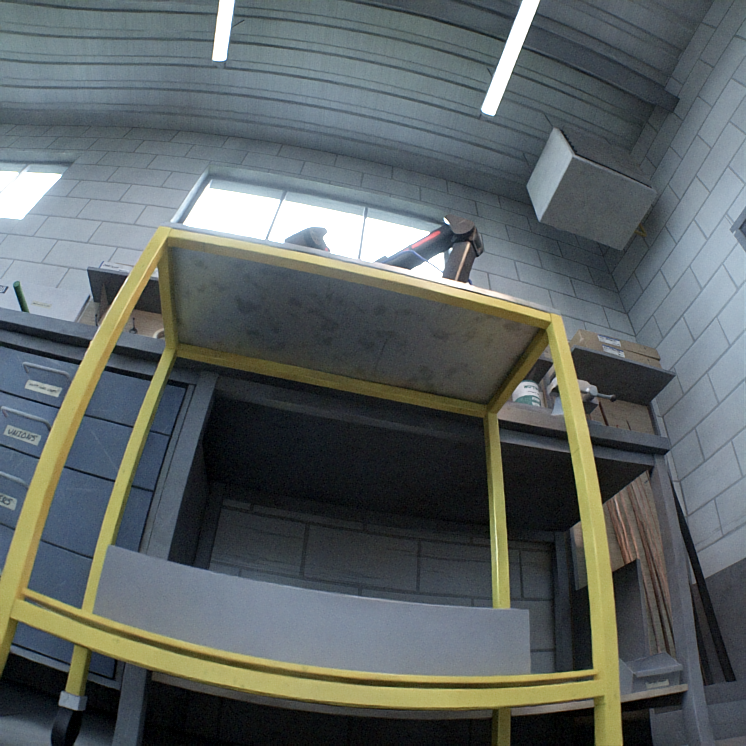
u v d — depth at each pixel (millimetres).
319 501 1621
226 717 1167
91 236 2235
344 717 1254
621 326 2776
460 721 1303
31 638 648
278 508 1599
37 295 1887
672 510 1165
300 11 2403
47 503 491
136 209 2434
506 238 3031
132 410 1001
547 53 2517
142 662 409
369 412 1154
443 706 457
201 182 2796
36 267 2023
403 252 1248
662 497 1193
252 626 521
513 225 3164
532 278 2824
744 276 1847
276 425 1270
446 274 1145
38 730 585
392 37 2550
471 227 1189
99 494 868
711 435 1964
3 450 847
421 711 768
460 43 2532
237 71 2733
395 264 1271
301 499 1614
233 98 2894
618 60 2436
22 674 1040
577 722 1304
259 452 1390
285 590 559
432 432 1174
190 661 427
